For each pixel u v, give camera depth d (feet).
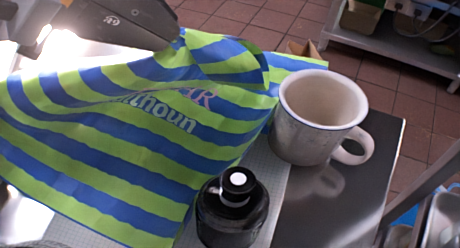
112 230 1.184
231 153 1.370
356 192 1.340
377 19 5.454
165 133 1.370
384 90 5.746
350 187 1.353
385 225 2.139
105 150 1.349
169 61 1.002
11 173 1.224
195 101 1.481
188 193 1.276
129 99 1.370
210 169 1.344
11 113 1.202
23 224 1.170
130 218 1.214
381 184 1.366
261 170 1.377
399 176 4.745
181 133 1.402
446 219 1.732
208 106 1.505
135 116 1.388
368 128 1.535
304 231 1.234
